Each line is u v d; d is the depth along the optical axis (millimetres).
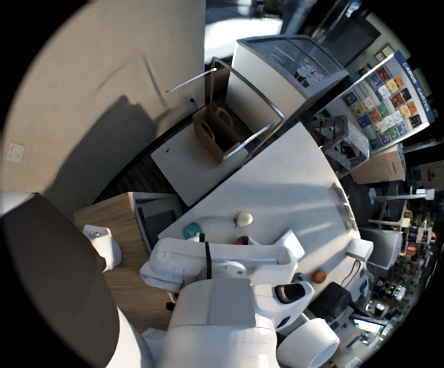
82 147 567
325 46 831
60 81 166
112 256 341
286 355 136
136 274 388
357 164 884
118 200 406
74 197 769
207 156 853
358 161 876
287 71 596
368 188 1632
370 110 783
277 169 469
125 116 708
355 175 1430
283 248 187
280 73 611
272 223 453
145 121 912
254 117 1181
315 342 127
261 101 946
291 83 611
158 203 1152
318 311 362
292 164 477
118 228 397
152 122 988
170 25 329
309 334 163
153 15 224
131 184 1276
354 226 449
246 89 967
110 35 191
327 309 337
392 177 816
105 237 354
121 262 385
